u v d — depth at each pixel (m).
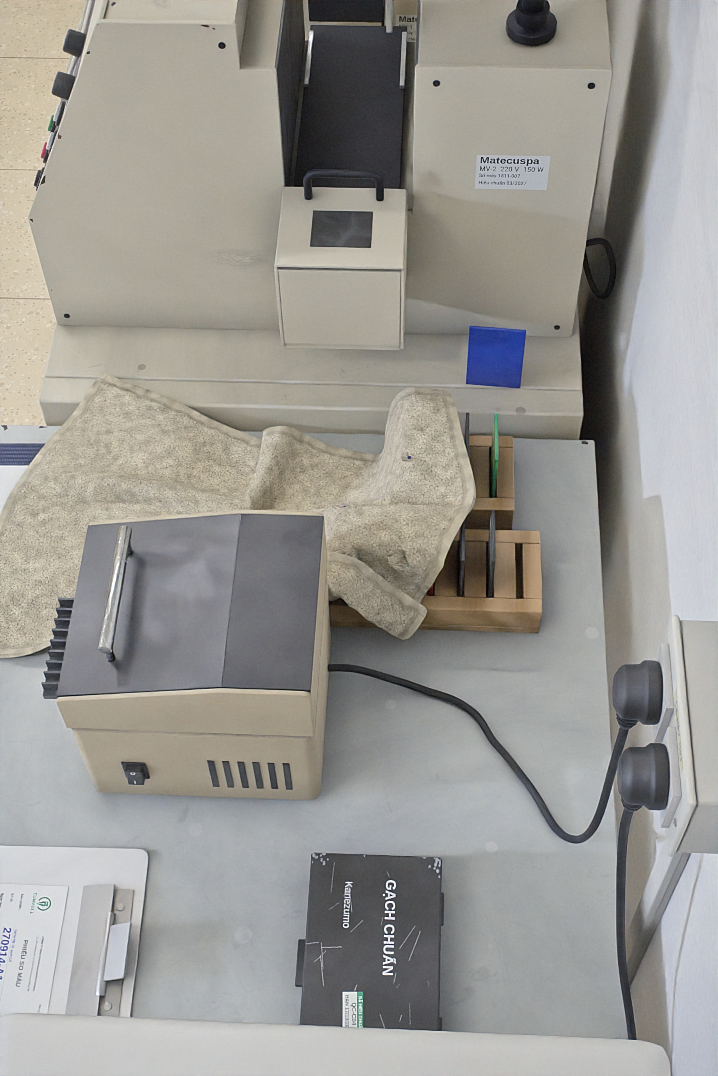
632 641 1.236
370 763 1.122
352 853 1.081
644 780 0.802
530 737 1.132
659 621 1.103
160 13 1.101
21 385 2.199
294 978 1.029
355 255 1.167
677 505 1.041
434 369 1.335
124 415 1.309
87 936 1.043
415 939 1.009
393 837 1.088
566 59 1.116
